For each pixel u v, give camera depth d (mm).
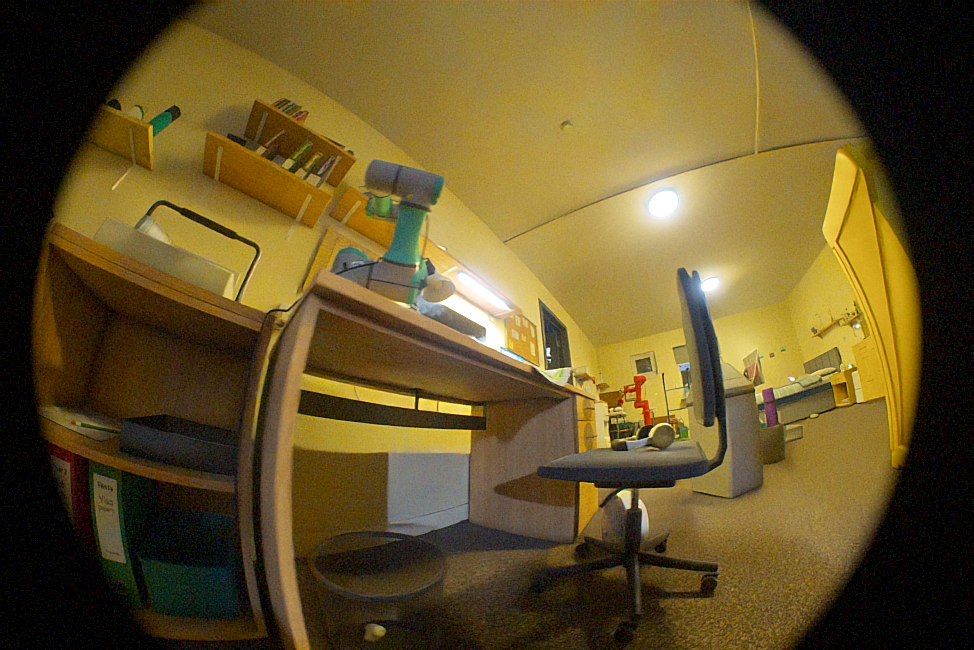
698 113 821
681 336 4273
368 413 742
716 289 2827
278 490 185
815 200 774
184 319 291
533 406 1146
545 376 670
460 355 494
